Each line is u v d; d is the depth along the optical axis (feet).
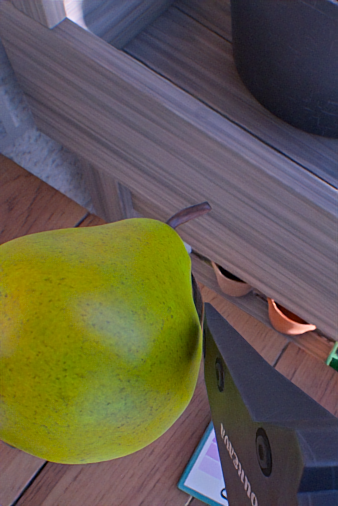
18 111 1.547
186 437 1.271
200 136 1.107
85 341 0.332
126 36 1.573
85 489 1.181
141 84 1.087
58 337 0.326
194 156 1.186
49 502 1.156
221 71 1.653
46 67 1.211
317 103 1.476
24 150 1.678
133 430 0.377
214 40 1.692
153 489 1.213
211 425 1.257
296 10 1.200
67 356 0.328
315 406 0.287
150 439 0.411
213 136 1.085
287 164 1.101
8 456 1.169
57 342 0.326
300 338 3.607
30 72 1.270
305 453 0.190
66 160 1.931
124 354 0.347
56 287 0.334
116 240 0.404
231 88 1.639
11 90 1.472
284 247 1.316
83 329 0.332
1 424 0.348
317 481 0.193
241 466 0.303
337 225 1.108
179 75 1.610
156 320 0.371
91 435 0.359
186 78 1.612
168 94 1.094
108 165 1.471
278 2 1.215
